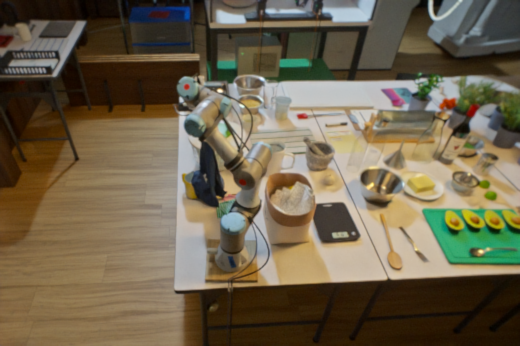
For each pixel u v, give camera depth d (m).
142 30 3.681
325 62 4.192
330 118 2.125
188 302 2.115
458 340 1.982
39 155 3.069
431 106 2.243
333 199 1.644
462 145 1.751
